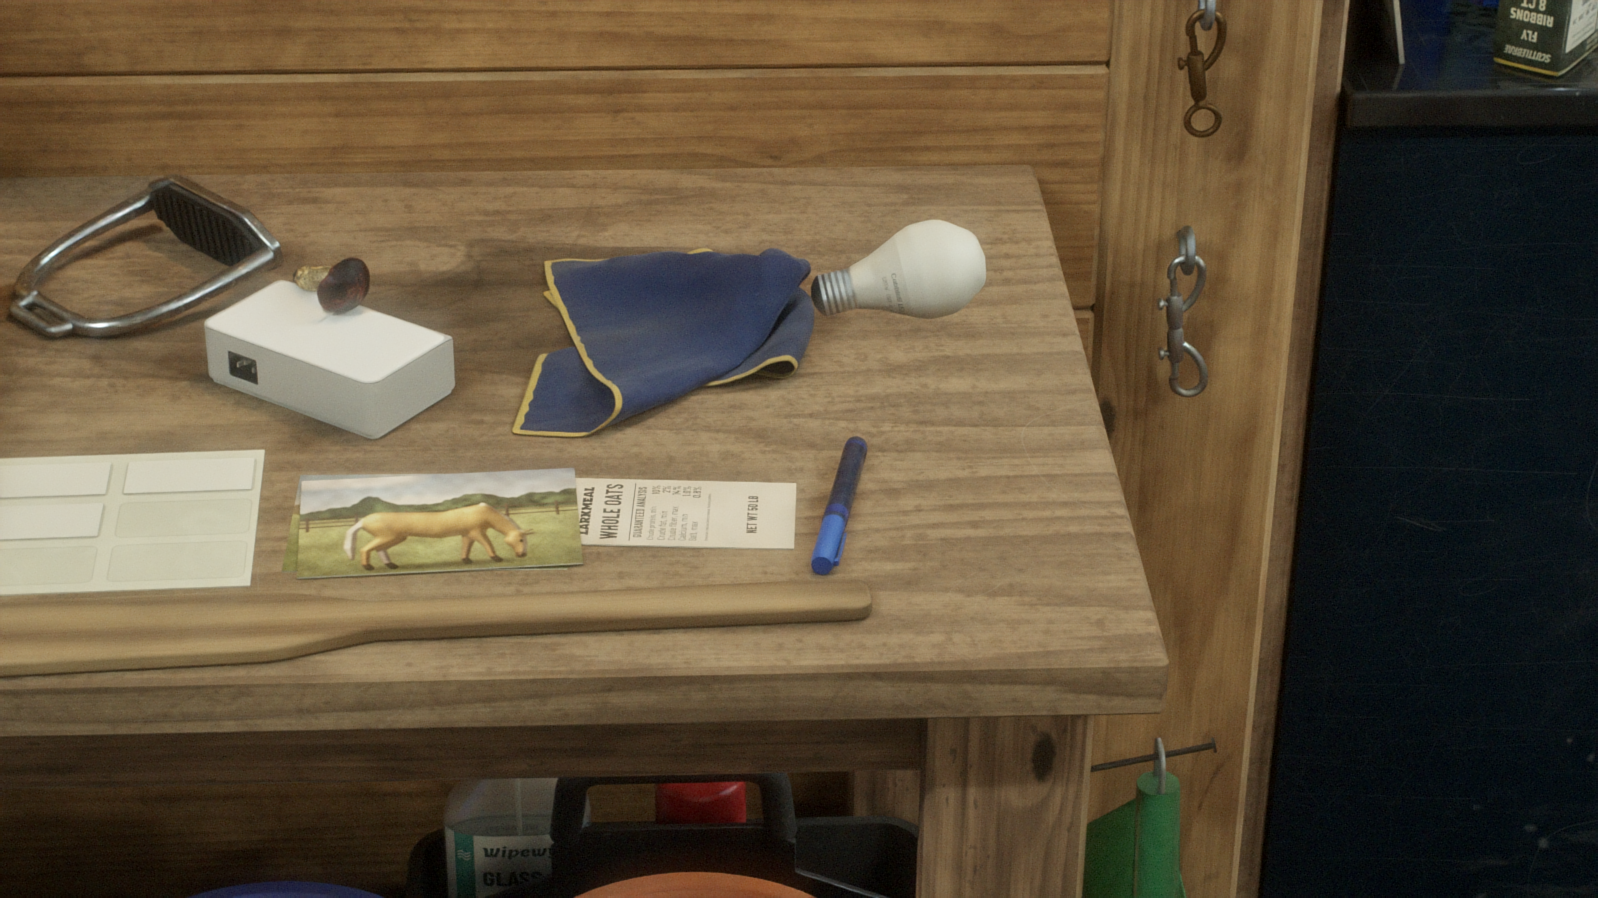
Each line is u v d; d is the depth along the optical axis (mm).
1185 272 2217
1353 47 2356
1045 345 1973
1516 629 2533
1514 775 2603
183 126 2170
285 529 1779
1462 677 2553
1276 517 2477
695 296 1979
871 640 1688
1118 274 2259
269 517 1790
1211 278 2264
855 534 1780
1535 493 2472
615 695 1668
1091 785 2476
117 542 1764
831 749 1786
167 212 2072
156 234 2094
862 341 1976
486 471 1835
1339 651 2535
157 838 2458
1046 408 1905
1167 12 2163
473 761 1778
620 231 2104
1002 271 2059
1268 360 2299
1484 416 2435
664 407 1902
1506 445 2449
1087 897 1895
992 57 2174
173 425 1878
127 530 1774
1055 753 1749
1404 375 2414
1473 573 2505
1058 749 1747
